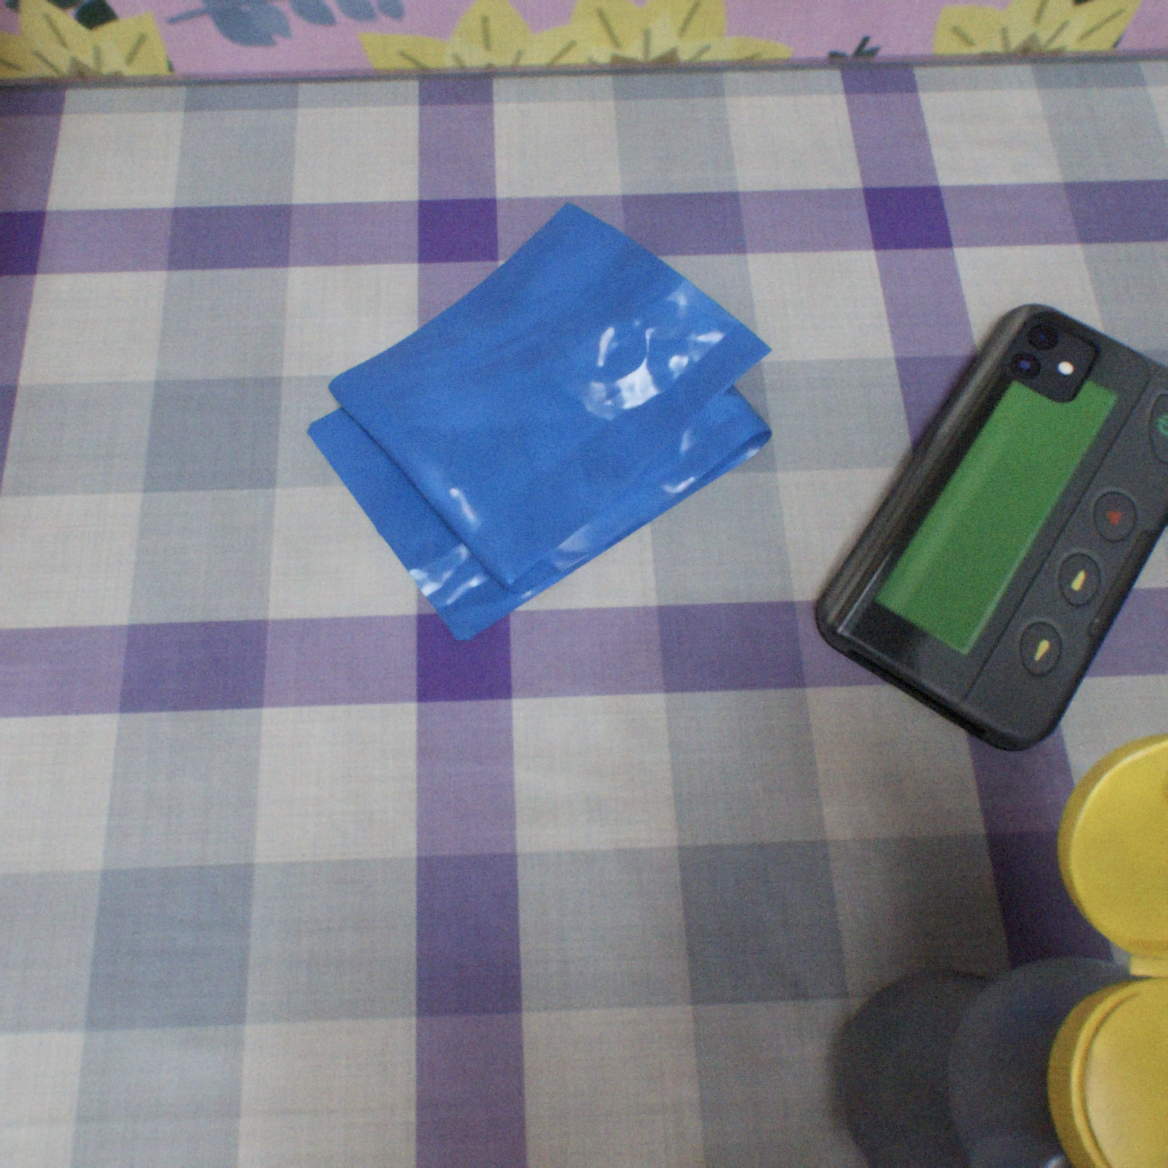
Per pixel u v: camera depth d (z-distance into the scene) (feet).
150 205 1.396
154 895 1.075
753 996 1.044
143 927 1.064
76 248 1.370
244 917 1.068
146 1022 1.032
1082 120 1.460
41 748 1.130
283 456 1.261
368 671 1.164
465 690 1.157
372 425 1.214
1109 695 1.159
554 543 1.174
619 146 1.438
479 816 1.107
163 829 1.100
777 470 1.258
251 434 1.271
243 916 1.068
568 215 1.342
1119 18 1.447
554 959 1.056
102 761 1.125
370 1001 1.040
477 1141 0.996
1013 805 1.115
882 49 1.476
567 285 1.298
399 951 1.057
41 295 1.343
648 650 1.175
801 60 1.488
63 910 1.069
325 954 1.056
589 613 1.190
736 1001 1.042
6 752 1.128
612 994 1.044
